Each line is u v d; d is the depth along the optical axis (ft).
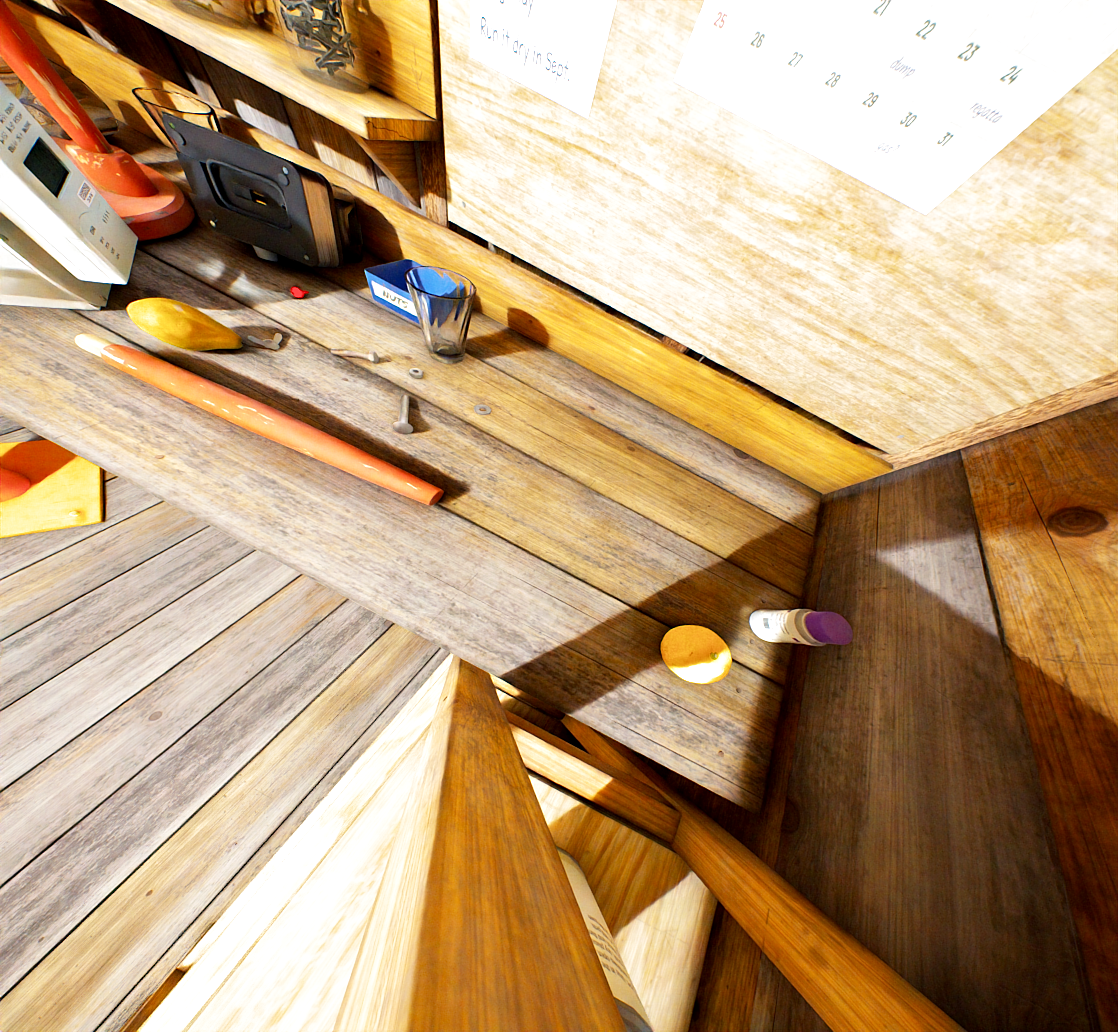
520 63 0.986
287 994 0.664
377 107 1.098
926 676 0.932
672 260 1.235
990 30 0.663
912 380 1.216
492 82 1.048
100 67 1.600
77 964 1.977
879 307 1.088
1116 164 0.720
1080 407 1.097
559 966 0.269
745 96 0.858
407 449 1.251
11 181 0.846
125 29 1.534
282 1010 0.653
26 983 1.906
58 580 2.828
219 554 3.245
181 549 3.181
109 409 1.030
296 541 0.982
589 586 1.166
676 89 0.899
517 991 0.232
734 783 0.969
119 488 3.300
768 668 1.193
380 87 1.188
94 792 2.314
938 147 0.797
